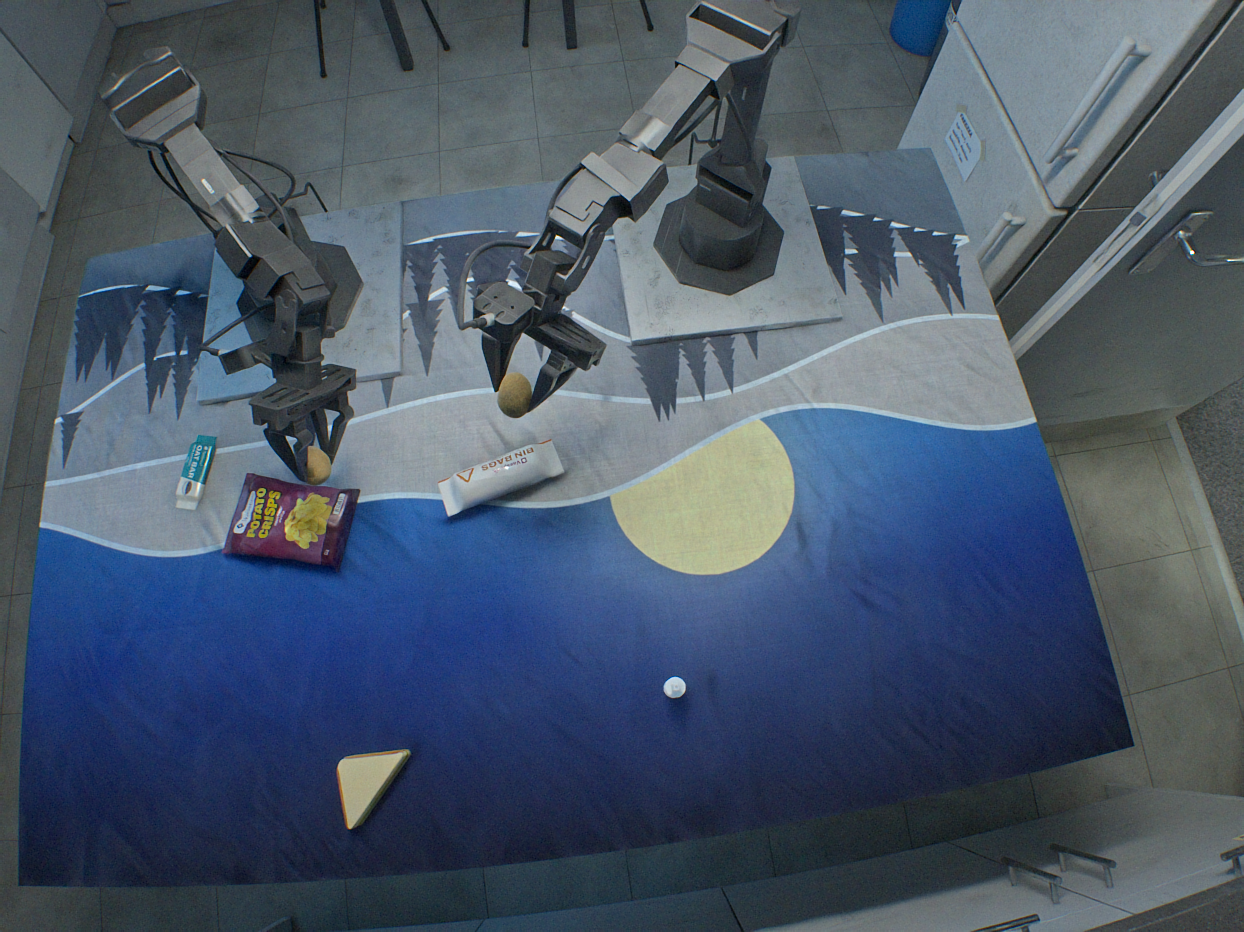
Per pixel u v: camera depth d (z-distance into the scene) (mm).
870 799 857
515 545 975
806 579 957
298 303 705
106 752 871
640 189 661
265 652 923
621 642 929
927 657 919
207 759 872
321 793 860
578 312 1104
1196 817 1105
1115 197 1270
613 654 924
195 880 817
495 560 968
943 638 927
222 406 1052
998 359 1075
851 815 1540
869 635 930
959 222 1168
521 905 1477
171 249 1160
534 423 1039
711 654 923
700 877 1498
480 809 856
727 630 934
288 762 873
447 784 866
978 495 997
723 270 1100
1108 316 1133
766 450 1023
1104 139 1116
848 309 1105
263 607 944
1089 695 896
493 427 1037
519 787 866
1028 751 873
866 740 883
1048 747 874
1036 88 1267
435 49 2392
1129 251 935
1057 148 1172
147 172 2220
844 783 865
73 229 2143
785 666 917
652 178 667
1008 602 943
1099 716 886
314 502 957
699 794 862
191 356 1084
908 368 1069
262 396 728
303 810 852
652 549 973
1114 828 1183
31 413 1903
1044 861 1105
